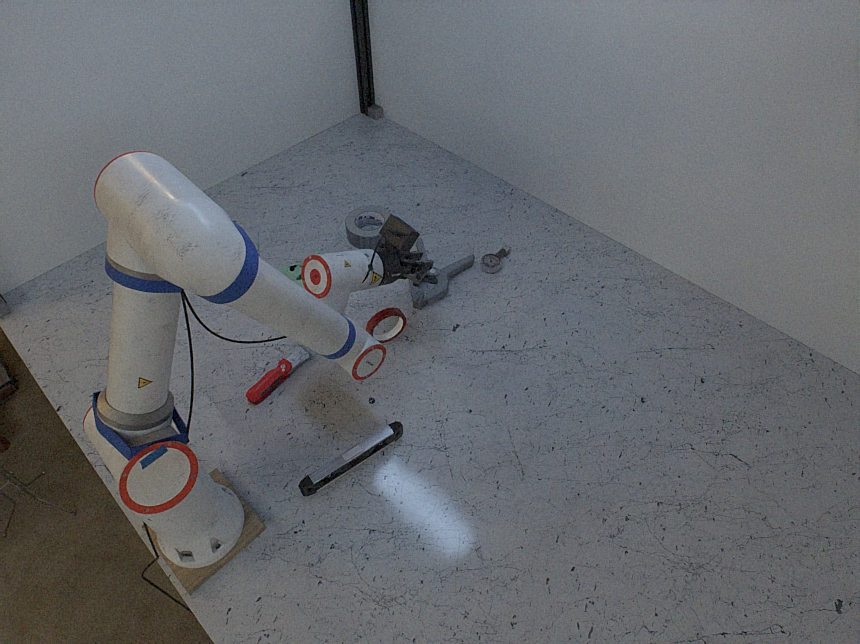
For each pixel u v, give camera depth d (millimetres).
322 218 1569
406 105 1811
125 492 807
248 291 695
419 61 1655
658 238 1409
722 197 1226
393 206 1605
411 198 1630
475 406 1172
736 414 1160
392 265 1092
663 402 1179
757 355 1261
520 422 1147
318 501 1036
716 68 1083
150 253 651
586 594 931
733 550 977
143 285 731
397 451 1103
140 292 749
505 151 1616
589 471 1077
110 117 1340
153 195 665
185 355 1255
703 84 1118
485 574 952
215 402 1175
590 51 1253
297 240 1509
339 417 1153
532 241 1510
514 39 1378
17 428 2003
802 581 942
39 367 1230
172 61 1377
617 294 1383
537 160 1549
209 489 875
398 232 1075
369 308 1349
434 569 958
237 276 674
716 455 1098
